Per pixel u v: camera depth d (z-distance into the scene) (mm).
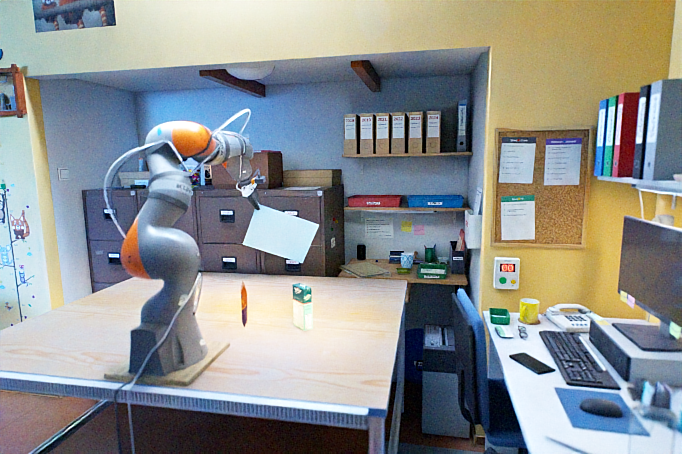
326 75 2869
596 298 2033
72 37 2388
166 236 1366
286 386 1305
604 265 2004
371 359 1474
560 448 1107
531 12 1910
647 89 1437
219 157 1736
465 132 2671
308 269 2649
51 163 2681
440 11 1985
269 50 2174
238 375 1377
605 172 1763
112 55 2355
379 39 2058
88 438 2352
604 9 1852
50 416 2563
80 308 2040
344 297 2147
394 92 3011
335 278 2497
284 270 2683
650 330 1581
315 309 1979
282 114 3198
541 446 1115
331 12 2085
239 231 2706
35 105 2568
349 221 3216
